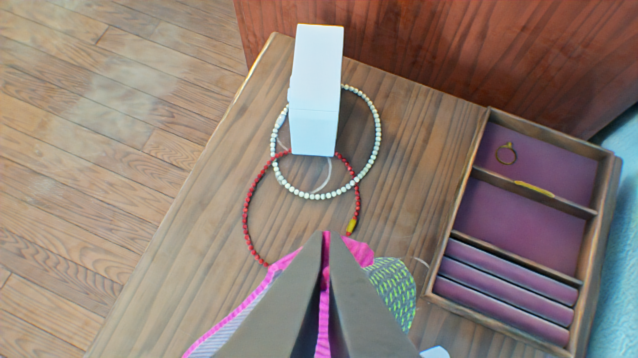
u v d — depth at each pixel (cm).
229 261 48.5
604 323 49.3
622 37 49.4
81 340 131.4
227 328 11.2
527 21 52.7
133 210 146.3
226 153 53.2
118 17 175.4
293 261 8.5
